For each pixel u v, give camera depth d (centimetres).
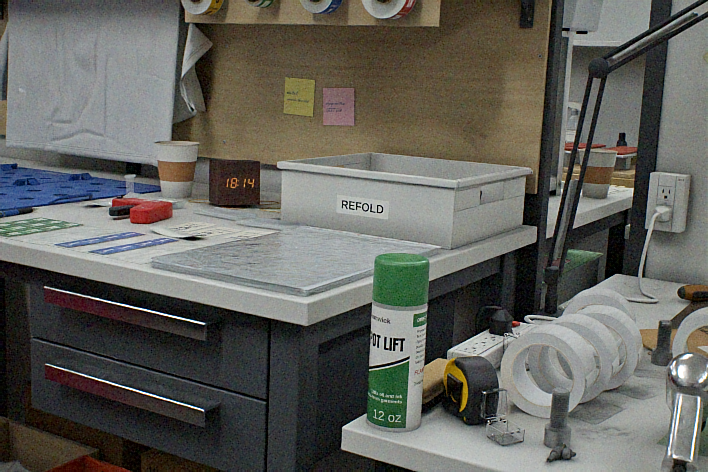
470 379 110.0
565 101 216.1
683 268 197.1
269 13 166.0
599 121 435.9
